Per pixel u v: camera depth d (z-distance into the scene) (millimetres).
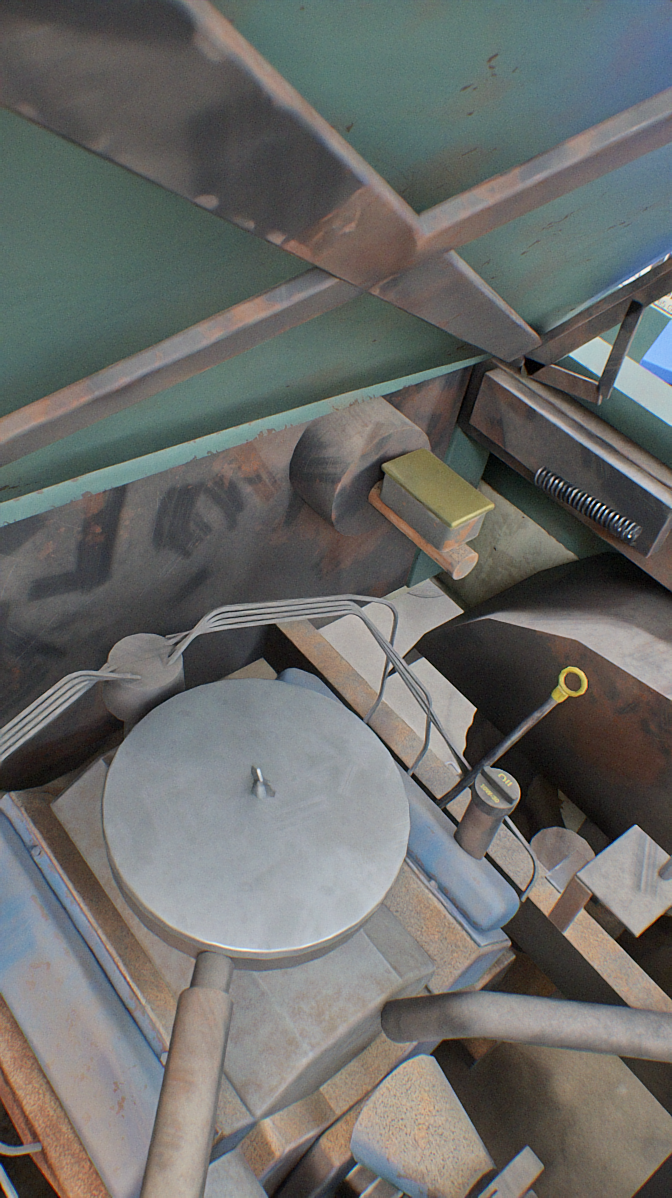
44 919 1142
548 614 1614
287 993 1135
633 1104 1911
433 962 1246
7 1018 1223
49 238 517
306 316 665
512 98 619
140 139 332
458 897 1265
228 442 1273
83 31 264
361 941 1192
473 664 1706
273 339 943
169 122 330
